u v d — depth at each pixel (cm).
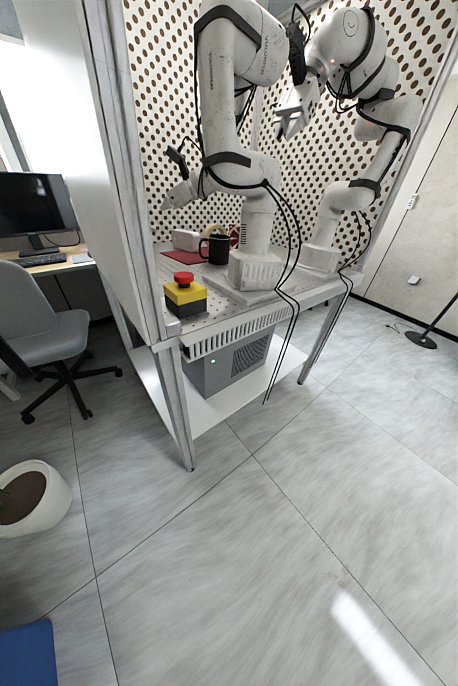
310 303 55.3
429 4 39.8
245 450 93.7
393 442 99.1
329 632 47.8
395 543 64.9
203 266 66.5
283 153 87.6
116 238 22.3
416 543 64.6
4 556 54.8
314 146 76.3
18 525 48.6
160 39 55.8
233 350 82.3
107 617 47.9
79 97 15.9
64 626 45.3
